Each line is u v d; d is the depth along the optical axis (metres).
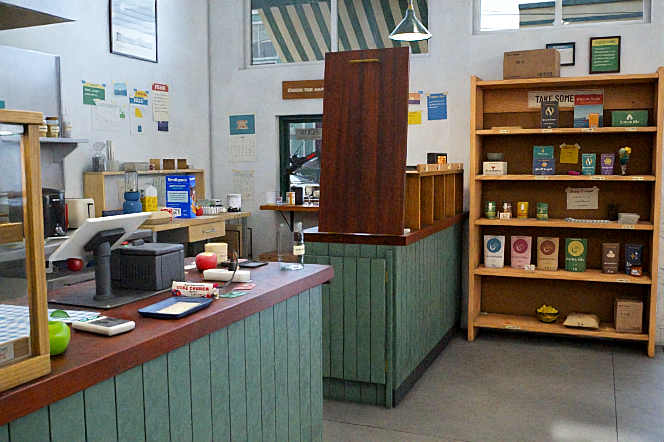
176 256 2.019
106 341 1.415
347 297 3.441
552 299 4.785
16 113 1.103
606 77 4.220
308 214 5.488
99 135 4.498
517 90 4.738
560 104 4.634
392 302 3.394
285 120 5.637
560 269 4.667
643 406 3.414
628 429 3.124
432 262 4.104
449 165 4.315
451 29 4.903
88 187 4.346
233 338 1.870
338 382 3.561
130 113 4.786
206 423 1.750
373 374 3.423
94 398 1.351
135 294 1.891
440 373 3.999
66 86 4.201
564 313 4.761
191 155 5.528
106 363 1.311
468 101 4.903
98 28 4.452
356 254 3.455
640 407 3.401
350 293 3.432
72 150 4.041
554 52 4.350
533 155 4.601
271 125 5.547
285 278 2.170
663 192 4.452
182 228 4.525
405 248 3.518
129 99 4.775
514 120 4.777
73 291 1.968
